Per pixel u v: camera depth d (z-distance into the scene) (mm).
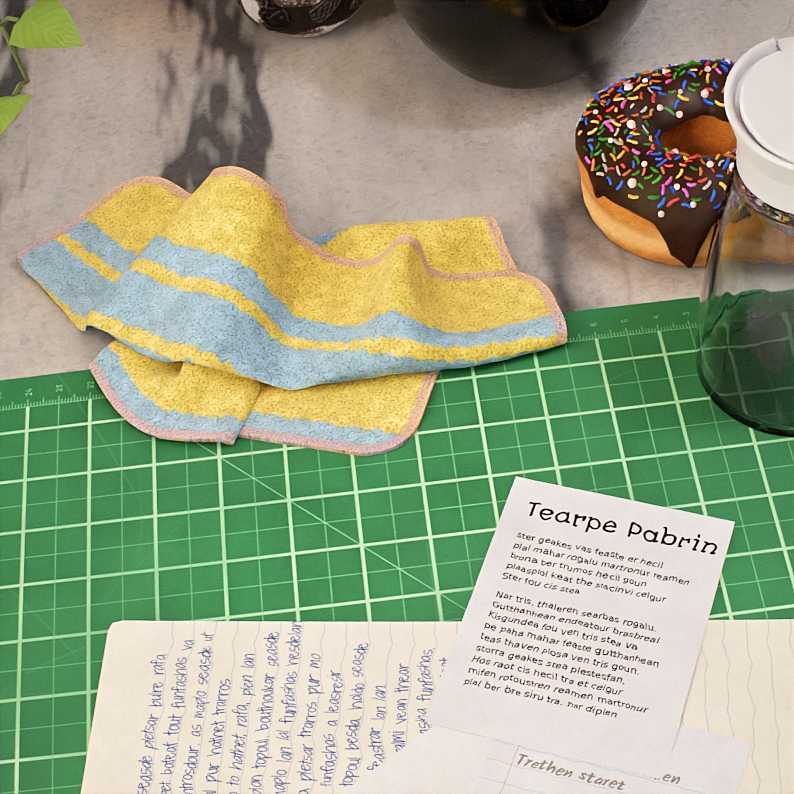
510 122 897
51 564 741
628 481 750
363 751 677
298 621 717
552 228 849
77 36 769
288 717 689
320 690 695
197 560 738
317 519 748
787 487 743
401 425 773
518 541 733
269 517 750
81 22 971
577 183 867
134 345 789
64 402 796
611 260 834
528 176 872
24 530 753
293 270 818
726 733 672
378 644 707
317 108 913
